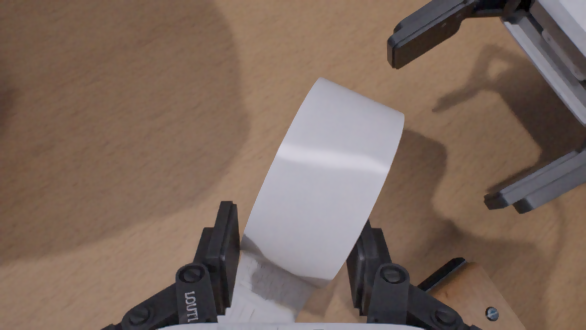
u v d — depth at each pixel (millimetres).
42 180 302
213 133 335
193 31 369
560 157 171
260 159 332
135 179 312
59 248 286
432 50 400
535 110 390
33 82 330
